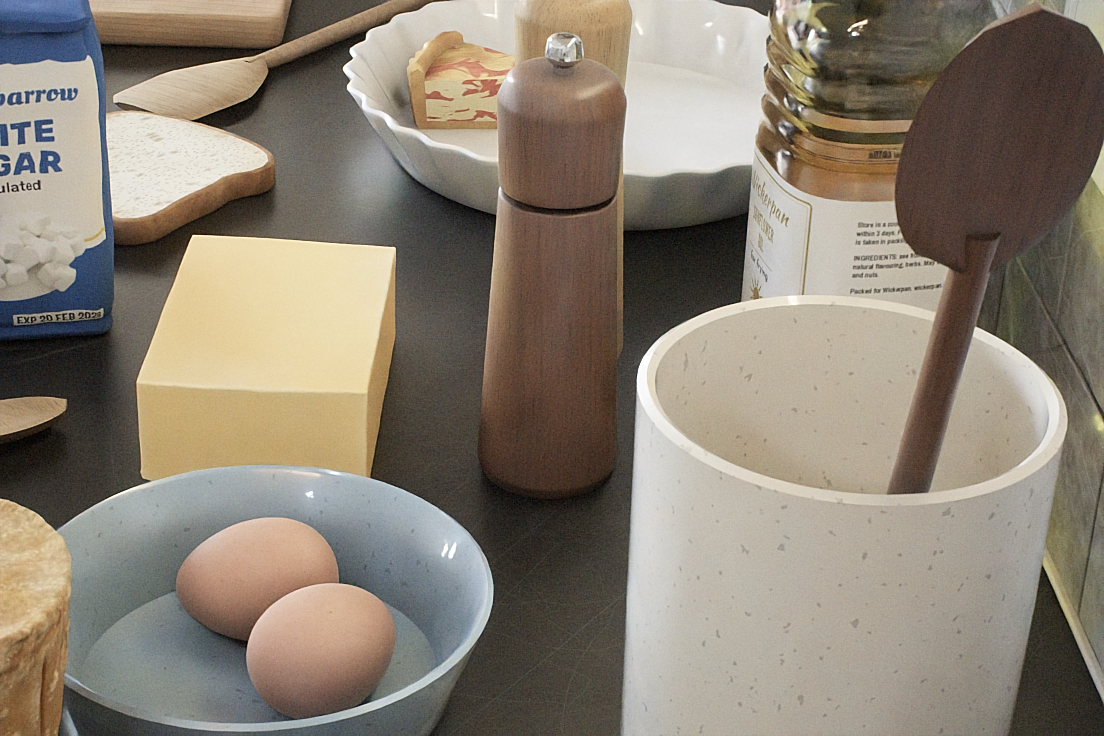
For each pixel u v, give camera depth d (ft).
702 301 3.446
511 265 2.810
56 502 2.882
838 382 2.348
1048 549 2.851
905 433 1.967
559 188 2.739
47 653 2.098
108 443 3.014
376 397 3.007
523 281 2.806
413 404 3.136
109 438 3.025
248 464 2.904
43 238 3.165
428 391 3.170
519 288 2.813
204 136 3.816
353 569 2.699
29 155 3.103
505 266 2.819
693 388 2.283
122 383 3.158
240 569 2.526
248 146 3.785
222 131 3.837
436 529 2.626
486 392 2.921
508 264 2.814
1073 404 2.749
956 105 1.731
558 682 2.587
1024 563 2.088
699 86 4.162
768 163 2.791
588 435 2.902
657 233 3.654
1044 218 1.822
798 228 2.742
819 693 2.070
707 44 4.215
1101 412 2.650
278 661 2.401
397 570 2.667
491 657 2.624
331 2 4.554
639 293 3.462
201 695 2.508
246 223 3.629
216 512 2.696
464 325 3.348
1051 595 2.780
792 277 2.774
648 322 3.379
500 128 2.755
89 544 2.597
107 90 4.101
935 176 1.773
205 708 2.488
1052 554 2.832
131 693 2.507
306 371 2.901
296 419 2.871
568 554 2.820
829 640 2.041
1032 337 2.930
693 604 2.097
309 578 2.534
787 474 2.397
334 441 2.884
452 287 3.456
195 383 2.858
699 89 4.149
